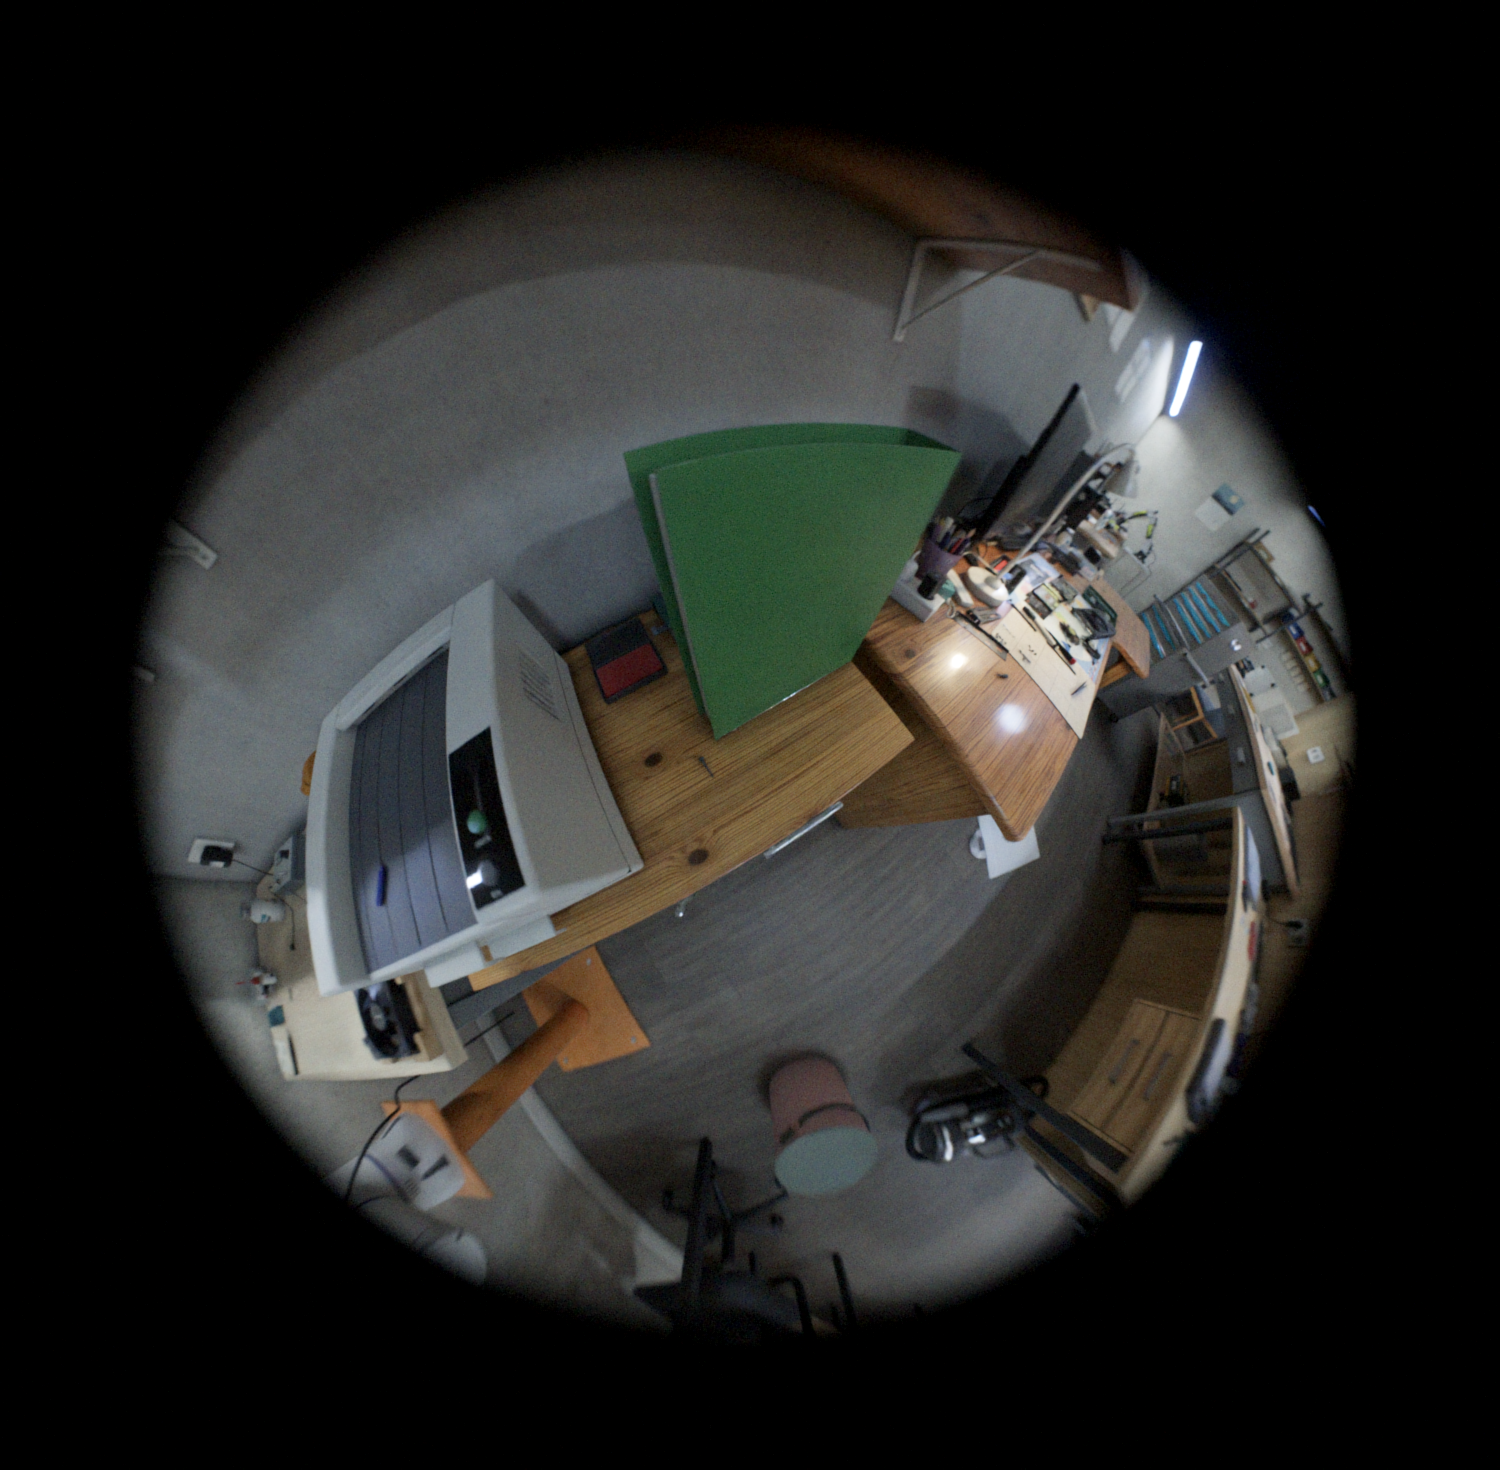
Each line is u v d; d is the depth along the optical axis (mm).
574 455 211
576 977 745
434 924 125
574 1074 577
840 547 169
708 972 789
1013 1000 640
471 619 203
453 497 166
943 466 134
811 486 114
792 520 130
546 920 229
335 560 112
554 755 227
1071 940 697
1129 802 932
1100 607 519
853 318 153
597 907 281
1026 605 479
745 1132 502
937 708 363
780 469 99
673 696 391
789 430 118
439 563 206
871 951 804
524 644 263
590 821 231
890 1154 399
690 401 214
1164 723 973
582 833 205
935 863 919
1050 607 461
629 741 365
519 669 228
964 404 305
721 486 95
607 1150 422
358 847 139
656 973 782
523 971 239
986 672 392
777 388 231
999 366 217
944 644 412
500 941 214
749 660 238
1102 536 985
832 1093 469
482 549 231
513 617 257
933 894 872
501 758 150
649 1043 659
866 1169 257
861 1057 630
